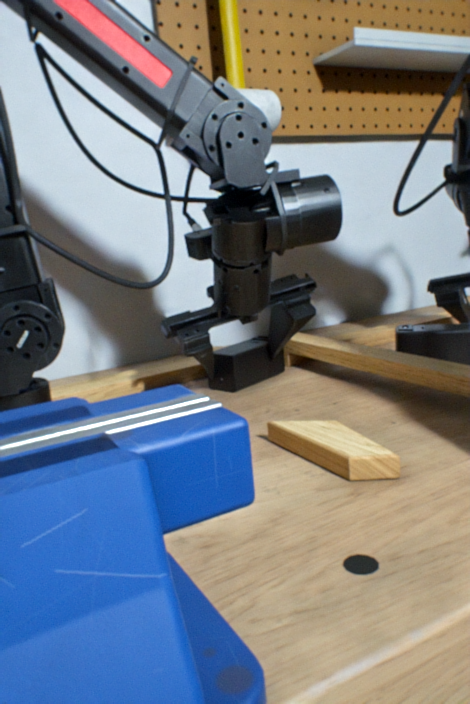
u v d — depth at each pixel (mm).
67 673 128
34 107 719
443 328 664
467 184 661
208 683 216
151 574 141
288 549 325
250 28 815
